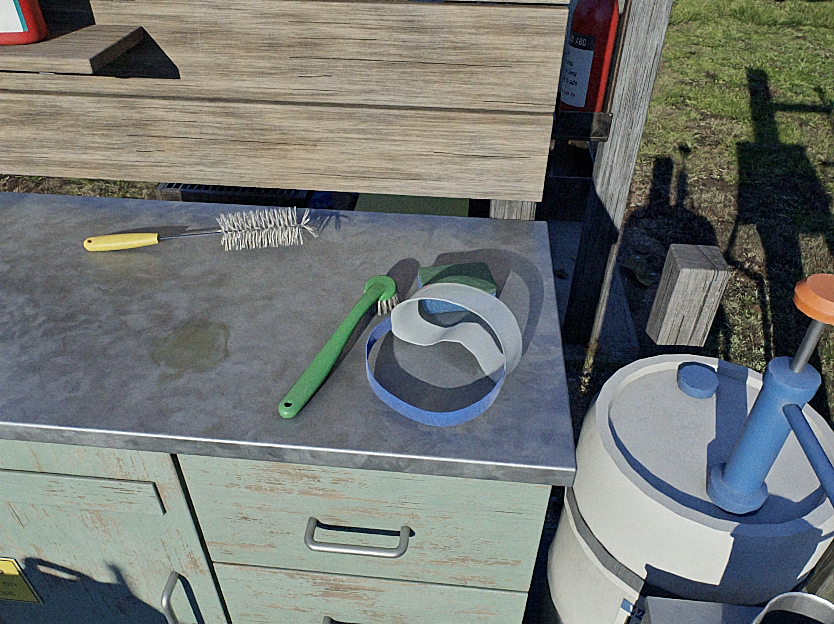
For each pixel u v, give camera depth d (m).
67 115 0.989
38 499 0.796
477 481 0.701
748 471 0.822
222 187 1.917
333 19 0.866
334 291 0.885
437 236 0.998
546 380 0.751
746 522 0.850
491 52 0.872
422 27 0.861
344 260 0.945
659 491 0.888
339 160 0.990
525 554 0.776
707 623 0.820
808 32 4.991
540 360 0.778
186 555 0.853
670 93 3.906
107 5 0.884
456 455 0.665
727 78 4.147
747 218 2.762
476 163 0.971
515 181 0.982
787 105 3.777
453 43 0.869
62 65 0.785
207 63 0.919
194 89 0.944
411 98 0.920
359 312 0.790
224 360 0.775
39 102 0.980
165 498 0.778
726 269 1.039
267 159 1.001
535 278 0.912
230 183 1.033
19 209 1.056
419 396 0.730
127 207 1.063
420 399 0.726
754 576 0.855
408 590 0.852
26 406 0.715
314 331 0.818
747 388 1.045
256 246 0.973
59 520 0.831
